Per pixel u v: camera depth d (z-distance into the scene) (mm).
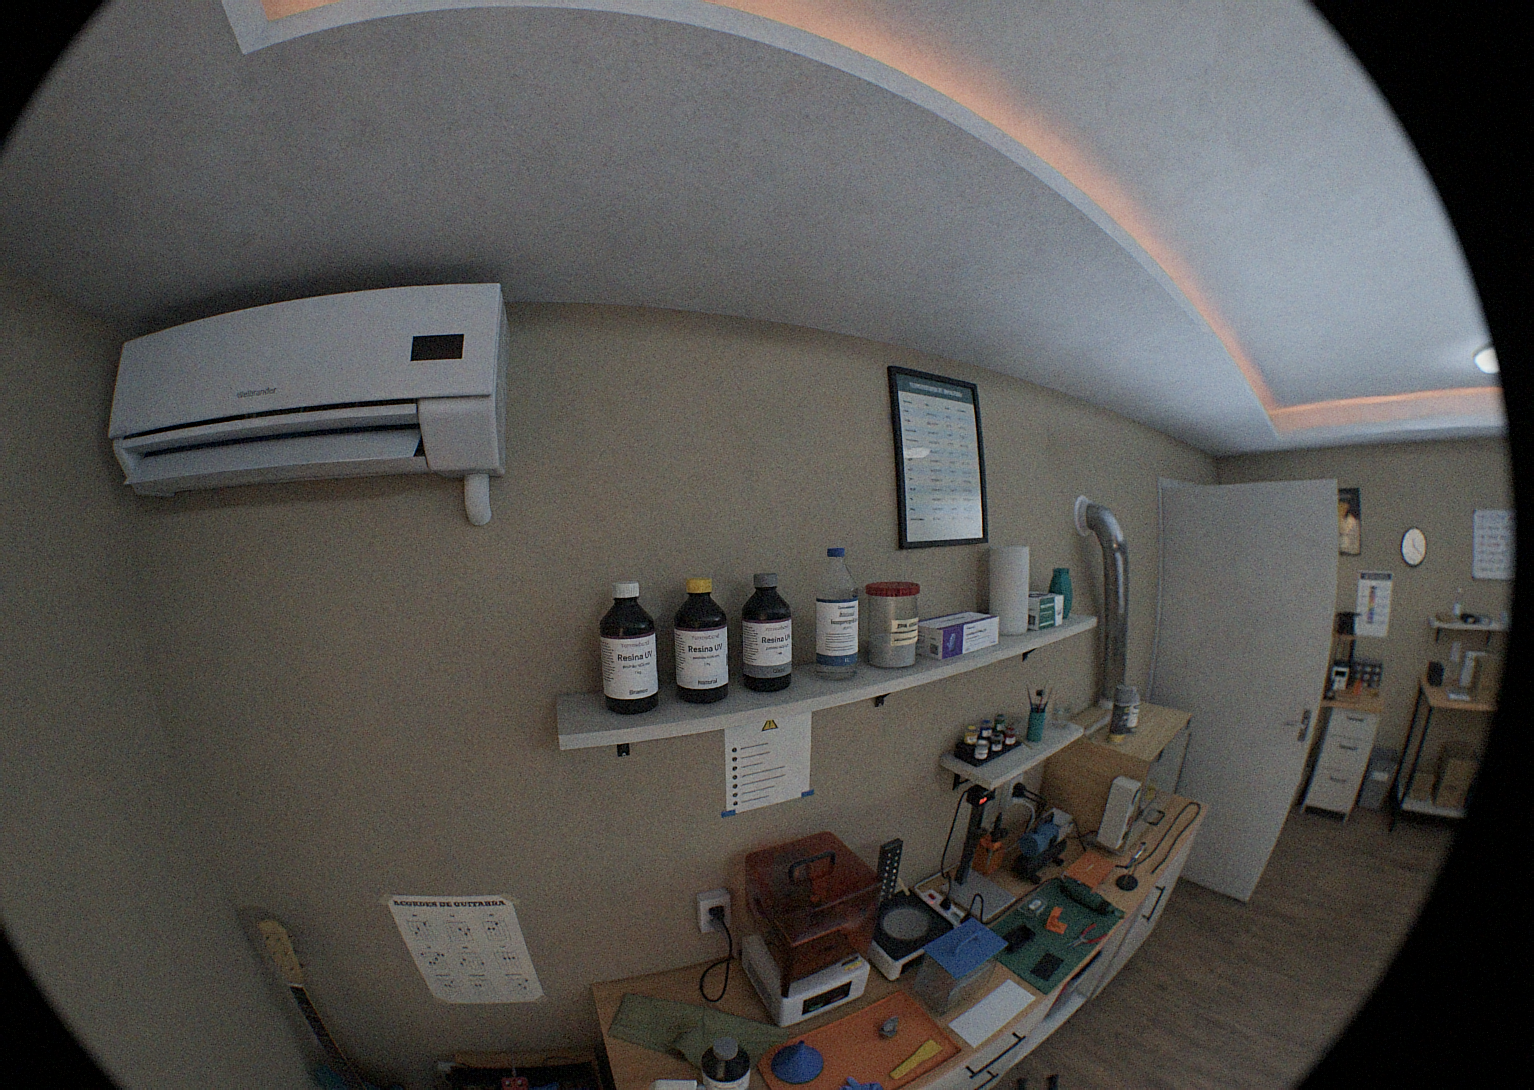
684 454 917
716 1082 485
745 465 958
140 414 396
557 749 838
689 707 770
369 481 727
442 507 773
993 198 483
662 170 486
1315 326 579
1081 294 692
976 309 846
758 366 967
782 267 745
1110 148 444
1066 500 1347
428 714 759
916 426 1097
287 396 508
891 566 1079
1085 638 1411
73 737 252
